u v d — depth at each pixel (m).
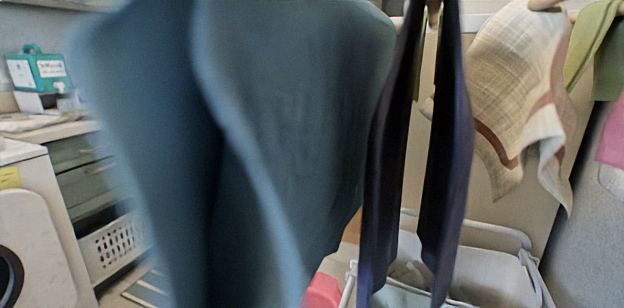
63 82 1.437
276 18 0.134
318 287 1.218
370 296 0.242
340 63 0.218
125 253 1.593
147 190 0.069
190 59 0.101
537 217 0.649
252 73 0.139
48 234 0.936
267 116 0.152
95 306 1.161
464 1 0.578
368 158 0.242
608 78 0.372
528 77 0.312
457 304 0.506
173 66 0.094
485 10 0.569
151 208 0.068
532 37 0.297
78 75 0.066
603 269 0.492
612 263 0.473
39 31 1.519
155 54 0.087
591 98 0.397
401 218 0.782
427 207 0.282
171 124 0.091
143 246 0.058
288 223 0.202
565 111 0.279
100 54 0.073
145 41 0.084
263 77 0.147
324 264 1.683
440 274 0.220
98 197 1.337
